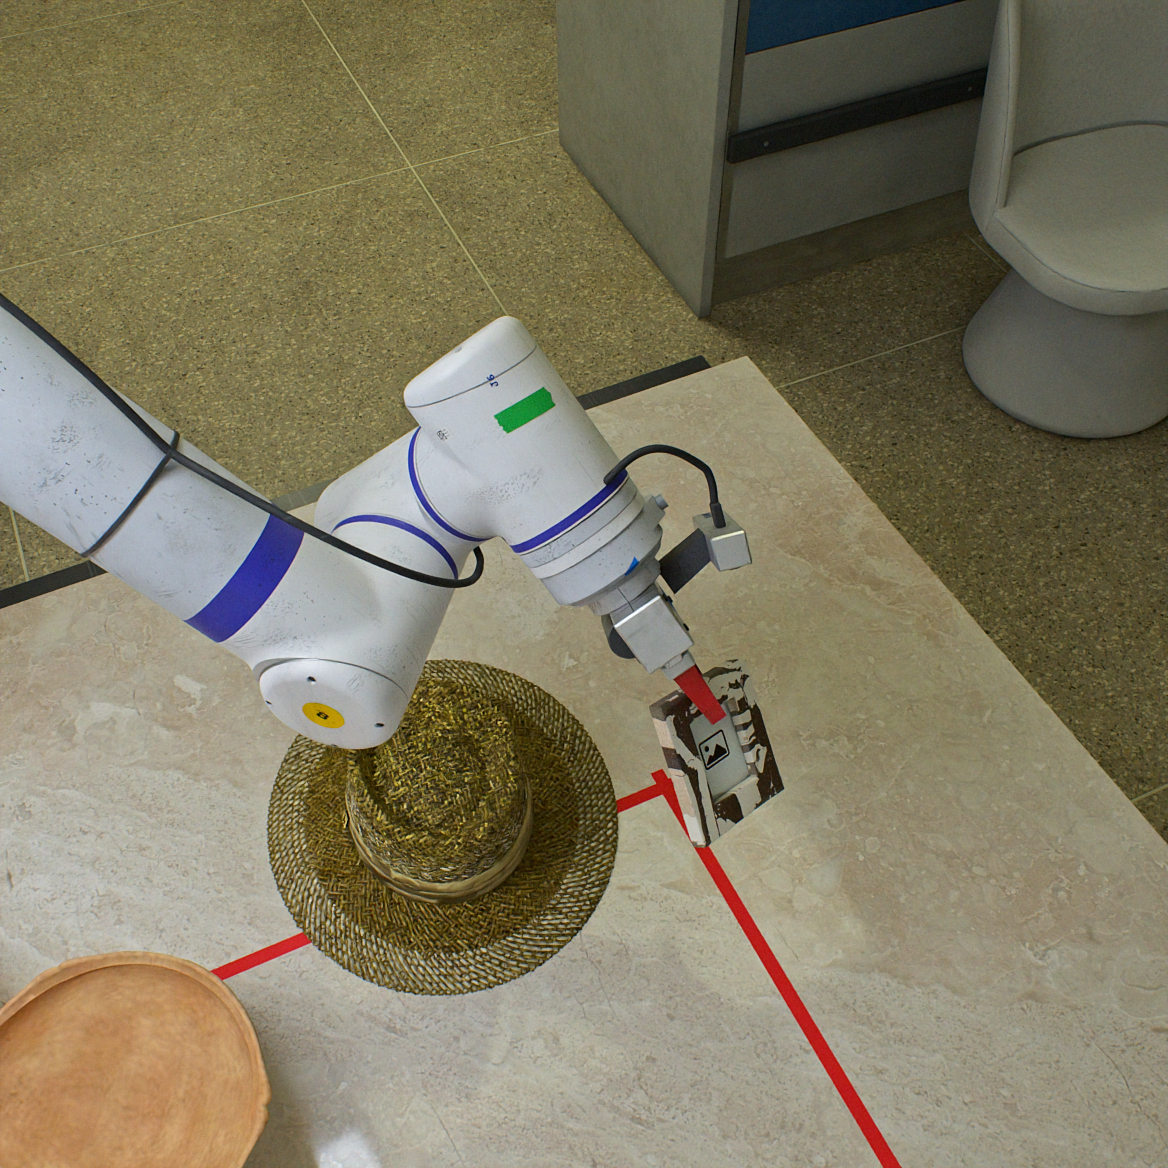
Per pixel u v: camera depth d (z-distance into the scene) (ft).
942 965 3.786
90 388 2.565
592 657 4.501
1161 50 8.121
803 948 3.821
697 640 4.546
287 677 2.761
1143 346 8.240
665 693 4.403
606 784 4.166
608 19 9.211
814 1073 3.589
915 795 4.147
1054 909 3.896
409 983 3.749
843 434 8.717
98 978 3.444
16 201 10.479
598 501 2.880
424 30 12.211
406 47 12.012
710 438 5.189
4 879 3.975
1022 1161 3.440
